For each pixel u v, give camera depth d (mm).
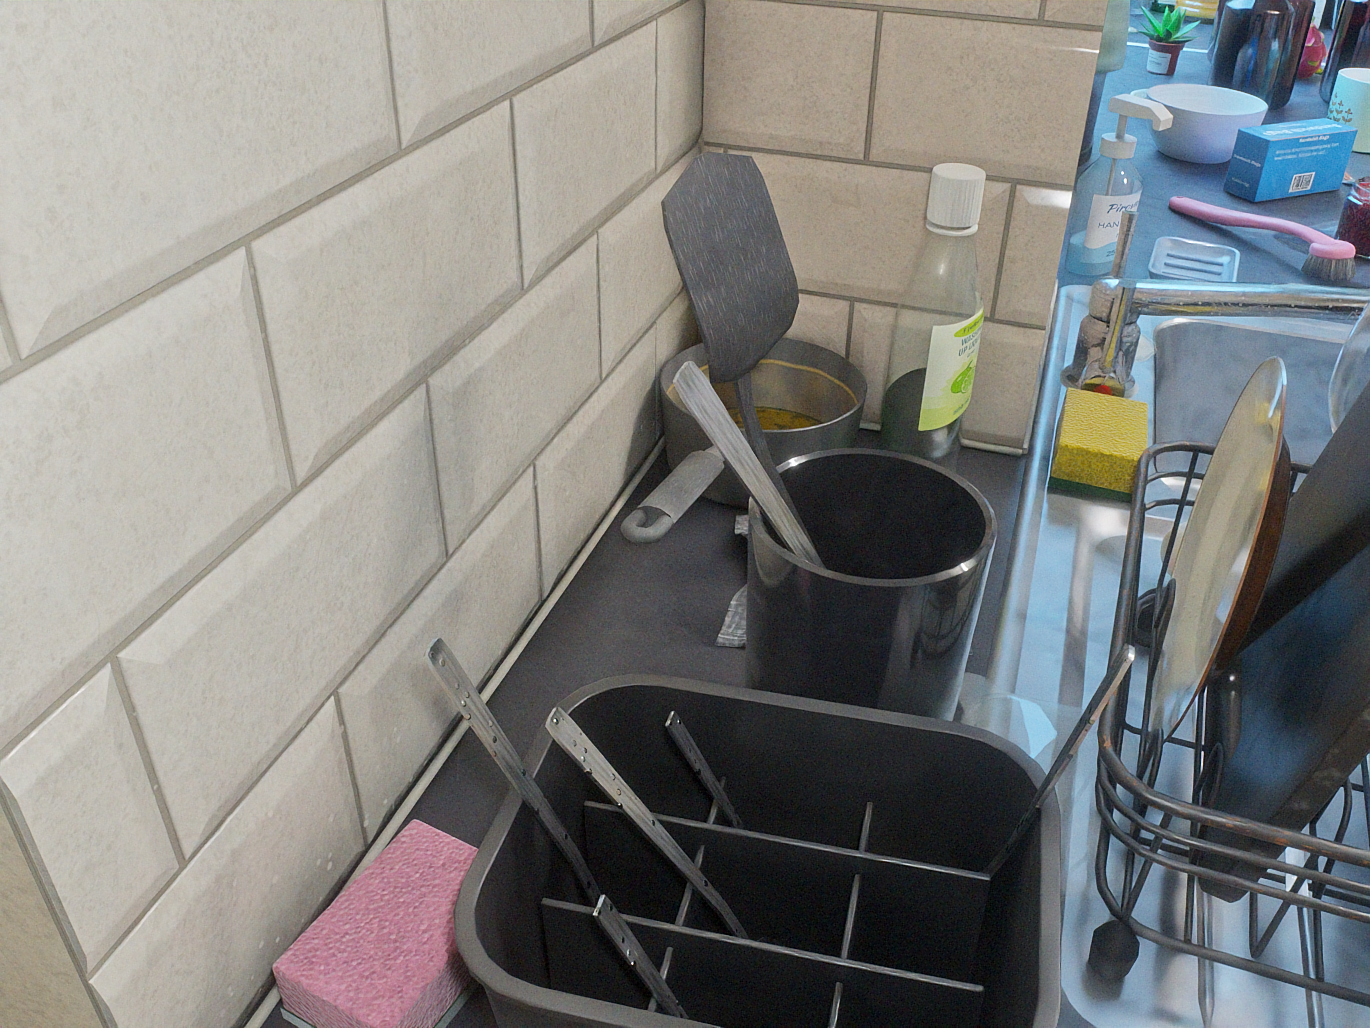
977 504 544
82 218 316
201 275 371
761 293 513
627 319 752
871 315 855
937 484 569
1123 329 865
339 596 482
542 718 633
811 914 461
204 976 438
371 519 494
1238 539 590
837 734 473
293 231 410
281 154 392
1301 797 455
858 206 815
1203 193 1399
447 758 607
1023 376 842
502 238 562
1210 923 537
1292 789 458
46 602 330
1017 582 735
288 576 444
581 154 631
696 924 455
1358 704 431
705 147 831
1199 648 605
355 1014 446
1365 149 1560
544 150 586
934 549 584
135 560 362
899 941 457
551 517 691
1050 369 984
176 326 360
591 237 677
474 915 388
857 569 614
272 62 378
